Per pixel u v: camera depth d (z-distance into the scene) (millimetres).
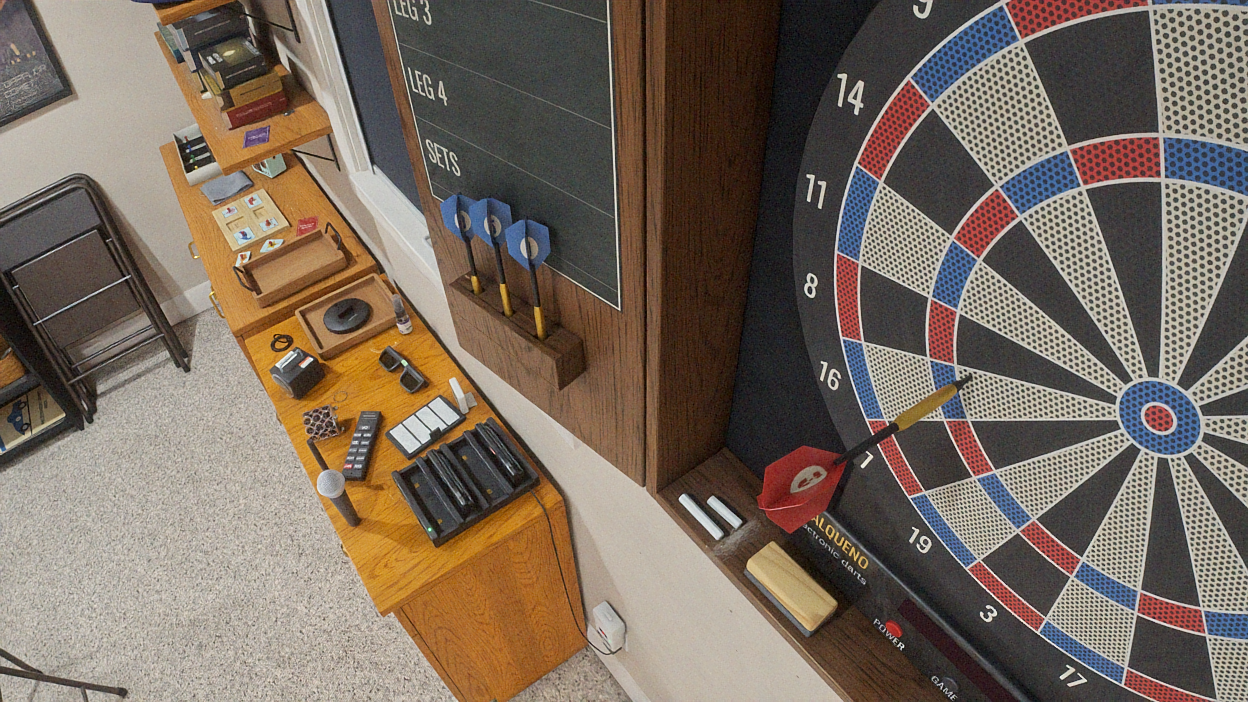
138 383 2677
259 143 1509
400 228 1419
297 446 1441
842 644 561
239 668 1877
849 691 534
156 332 2874
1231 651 281
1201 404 255
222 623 1974
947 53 287
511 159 523
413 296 1722
